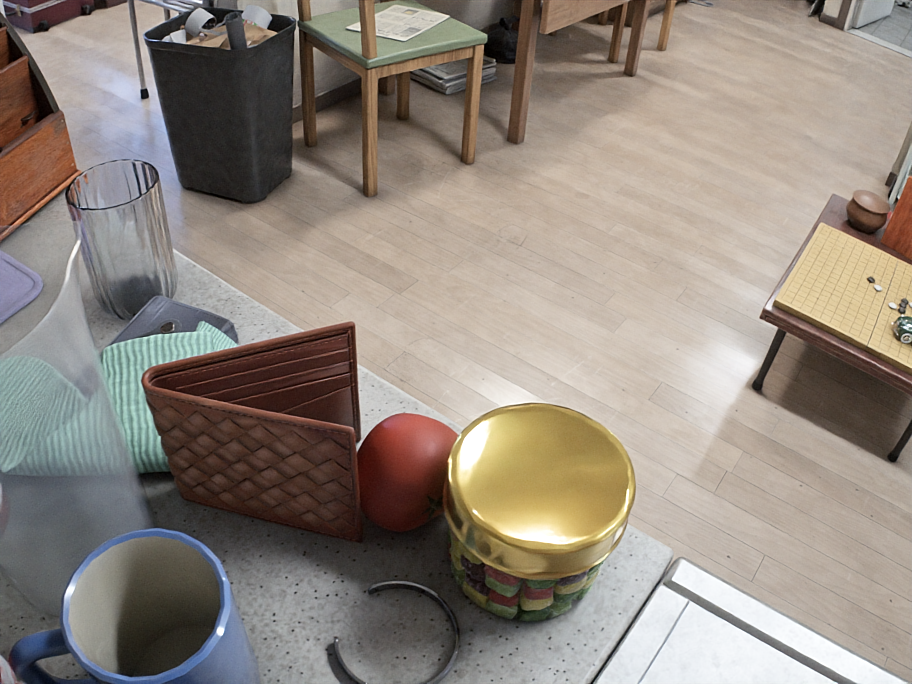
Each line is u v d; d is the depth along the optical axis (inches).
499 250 80.66
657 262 81.43
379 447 14.74
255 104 75.35
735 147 104.56
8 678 10.87
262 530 15.71
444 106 105.76
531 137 100.51
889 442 64.18
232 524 15.74
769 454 62.33
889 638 49.45
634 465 60.60
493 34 119.47
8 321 19.74
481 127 101.59
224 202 84.15
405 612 14.62
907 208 67.63
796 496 59.12
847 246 68.85
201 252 76.98
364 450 15.03
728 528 56.50
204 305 20.85
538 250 81.21
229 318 20.52
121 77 109.96
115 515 15.54
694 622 14.94
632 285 78.03
